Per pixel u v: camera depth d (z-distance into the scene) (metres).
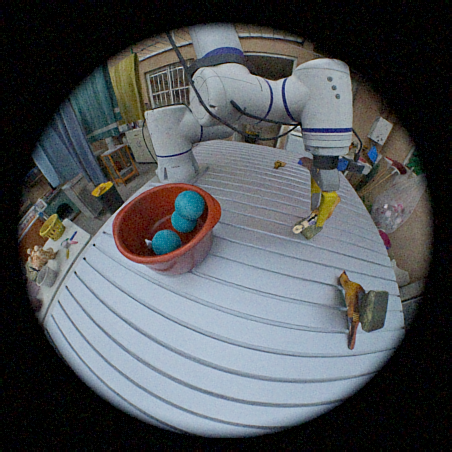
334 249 0.327
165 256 0.186
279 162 0.632
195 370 0.163
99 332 0.175
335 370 0.137
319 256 0.314
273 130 3.008
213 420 0.097
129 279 0.265
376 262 0.289
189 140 0.413
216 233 0.359
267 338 0.202
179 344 0.192
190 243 0.203
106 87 0.394
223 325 0.220
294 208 0.435
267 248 0.331
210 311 0.236
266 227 0.376
